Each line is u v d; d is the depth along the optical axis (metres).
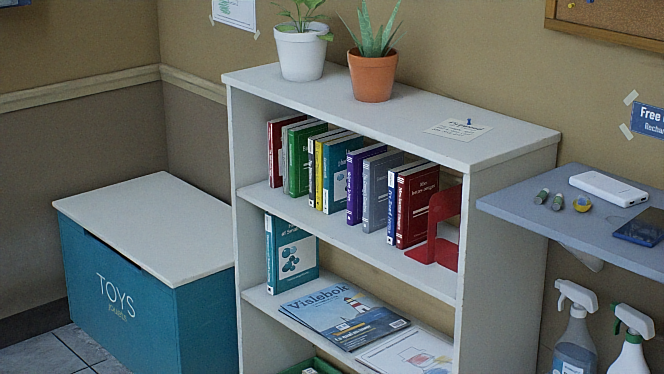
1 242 2.910
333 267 2.630
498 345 2.005
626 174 1.826
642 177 1.801
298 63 2.227
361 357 2.228
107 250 2.757
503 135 1.895
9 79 2.774
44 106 2.872
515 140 1.868
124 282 2.713
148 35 3.037
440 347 2.270
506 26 1.960
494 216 1.857
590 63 1.825
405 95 2.148
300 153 2.334
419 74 2.191
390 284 2.455
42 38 2.804
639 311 1.885
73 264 2.978
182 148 3.133
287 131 2.321
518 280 1.982
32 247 2.985
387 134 1.903
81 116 2.964
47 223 2.995
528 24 1.915
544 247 2.011
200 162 3.065
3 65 2.749
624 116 1.797
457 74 2.100
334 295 2.498
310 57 2.223
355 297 2.488
